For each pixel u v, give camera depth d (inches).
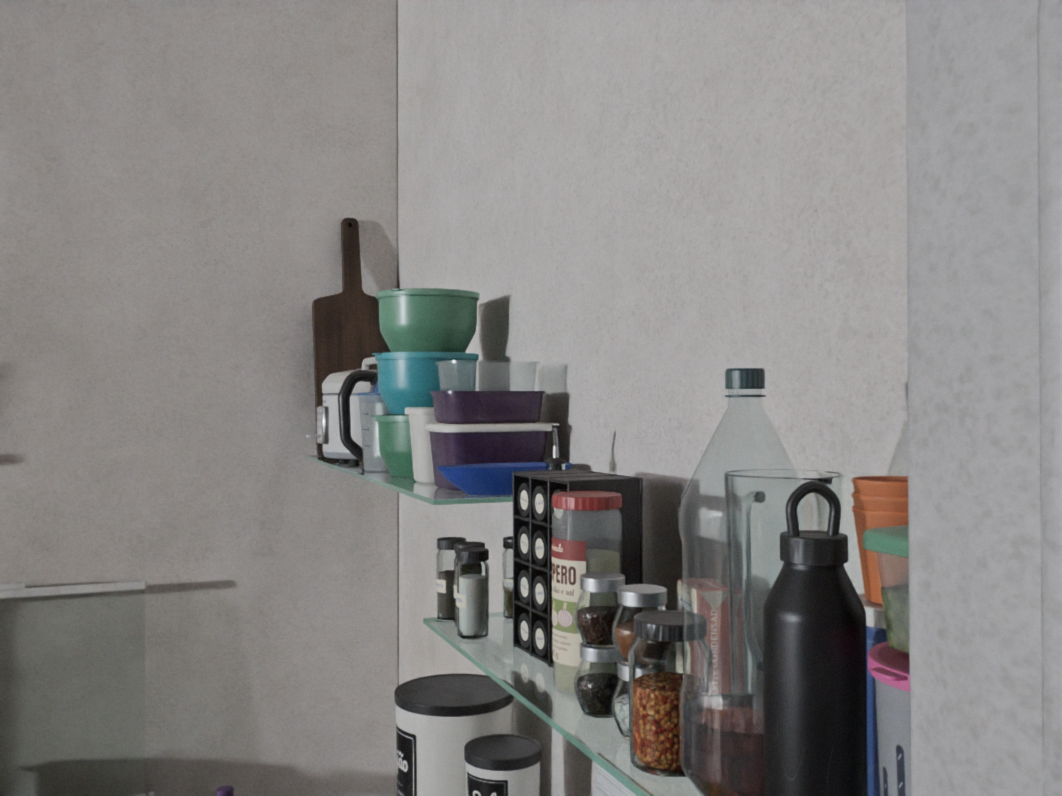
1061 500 7.10
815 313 39.88
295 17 102.91
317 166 103.55
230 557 100.22
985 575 7.91
